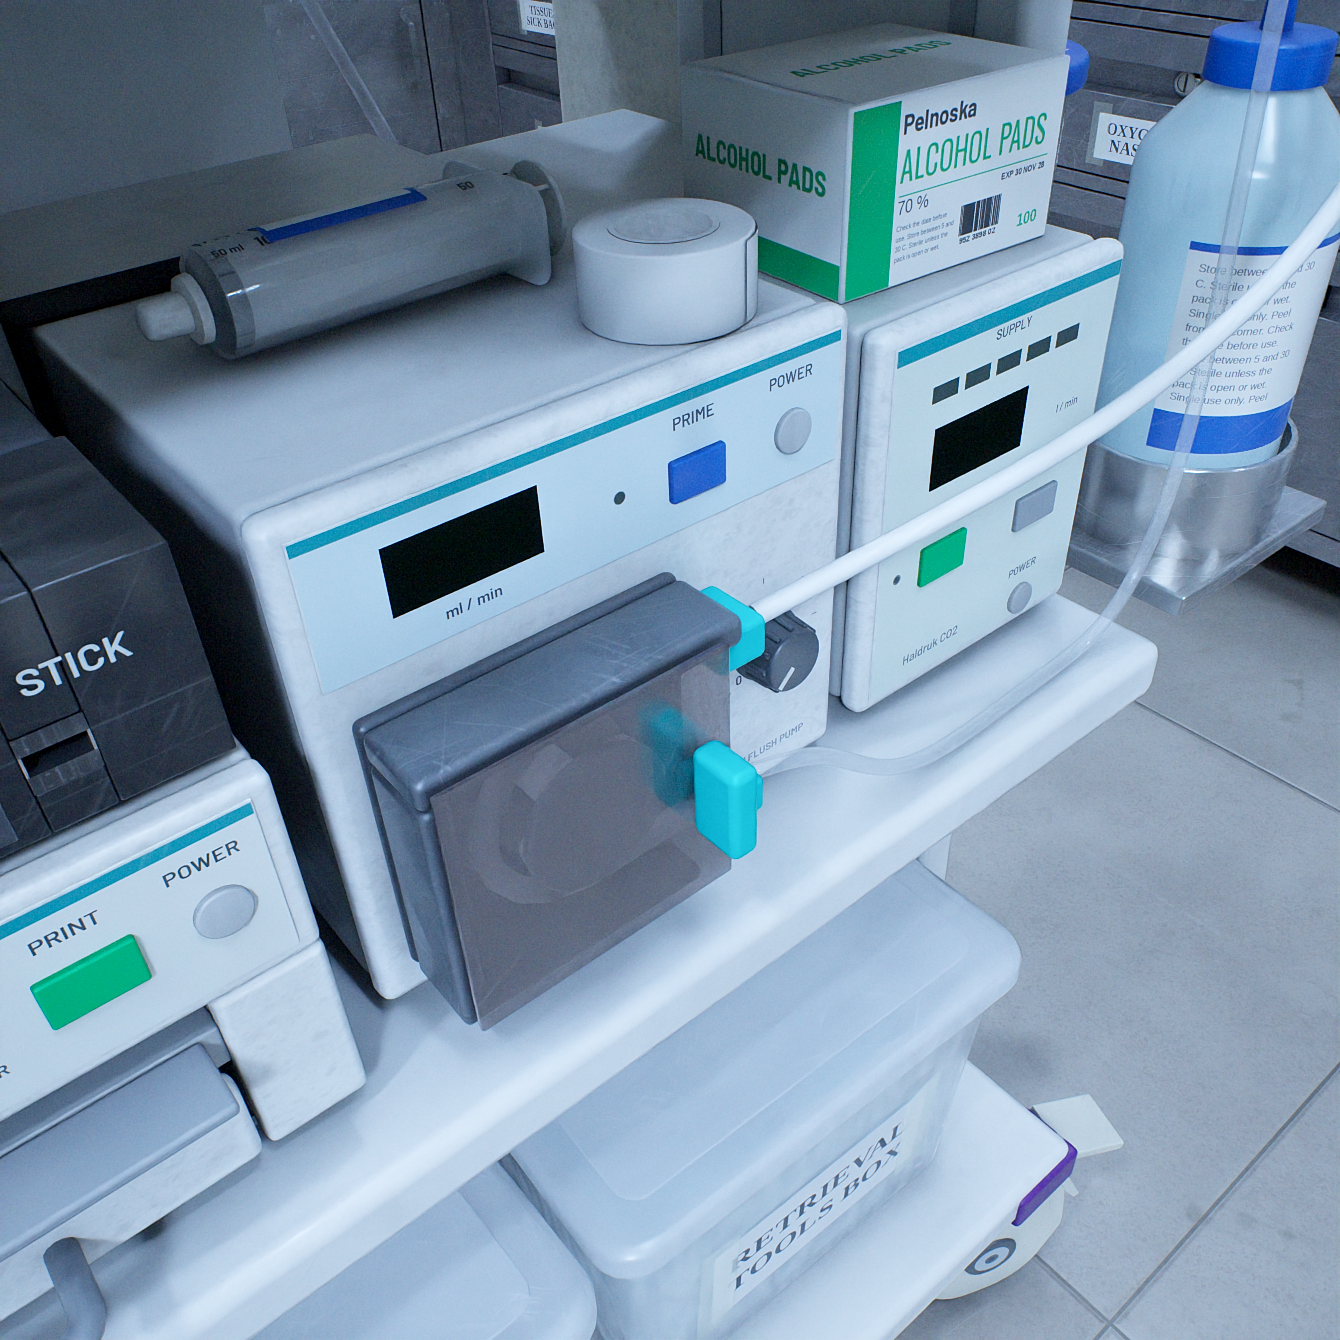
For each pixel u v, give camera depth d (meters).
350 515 0.278
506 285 0.381
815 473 0.380
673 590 0.345
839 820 0.433
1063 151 1.436
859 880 0.426
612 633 0.329
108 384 0.332
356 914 0.344
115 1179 0.272
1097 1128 0.820
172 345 0.352
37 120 0.607
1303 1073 1.001
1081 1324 0.852
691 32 0.578
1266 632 1.477
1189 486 0.534
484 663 0.321
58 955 0.257
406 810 0.296
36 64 0.596
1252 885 1.162
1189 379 0.514
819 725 0.448
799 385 0.355
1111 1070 1.010
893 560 0.428
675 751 0.389
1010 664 0.500
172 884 0.268
